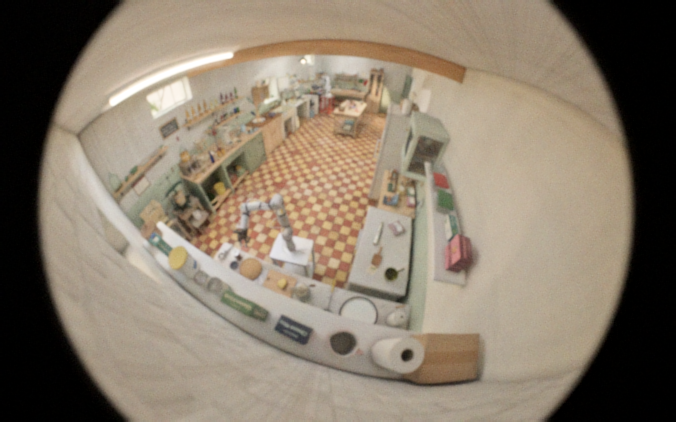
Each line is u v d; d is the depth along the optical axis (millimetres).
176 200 2177
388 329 604
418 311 1190
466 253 716
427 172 1381
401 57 1200
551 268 256
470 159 1006
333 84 6858
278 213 1422
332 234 2869
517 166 520
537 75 202
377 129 5790
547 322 188
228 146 3030
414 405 175
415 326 1120
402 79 5828
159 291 271
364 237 1859
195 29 247
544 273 281
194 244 2490
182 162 2264
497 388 167
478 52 381
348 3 266
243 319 588
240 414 67
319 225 2972
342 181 3759
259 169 3922
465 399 166
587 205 143
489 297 527
